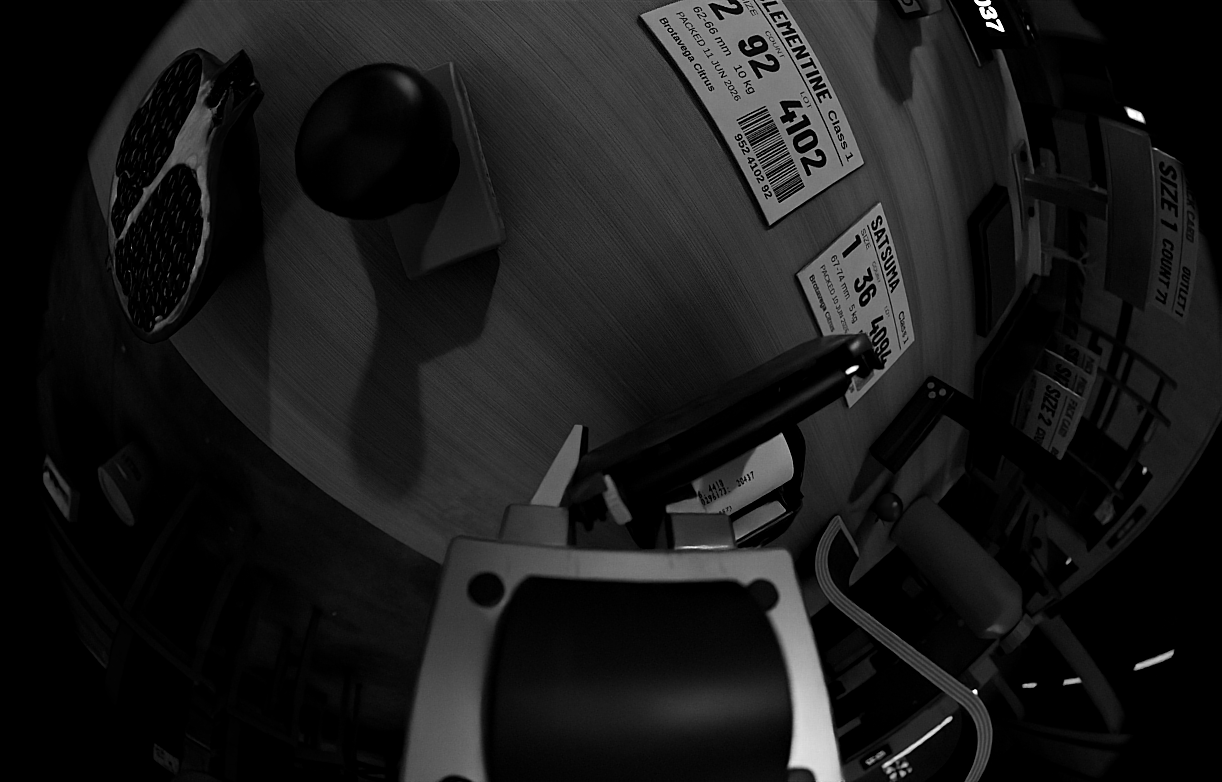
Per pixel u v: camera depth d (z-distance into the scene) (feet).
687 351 0.498
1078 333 6.186
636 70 0.303
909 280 0.549
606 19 0.260
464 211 0.282
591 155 0.346
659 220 0.402
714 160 0.379
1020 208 0.547
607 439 0.532
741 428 0.239
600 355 0.467
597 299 0.431
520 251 0.379
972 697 0.337
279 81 0.164
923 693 2.577
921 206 0.477
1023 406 0.730
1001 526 17.192
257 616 2.545
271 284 0.289
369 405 0.406
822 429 0.660
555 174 0.347
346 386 0.384
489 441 0.482
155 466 1.808
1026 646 2.933
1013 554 2.757
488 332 0.413
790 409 0.239
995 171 0.472
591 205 0.374
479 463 0.494
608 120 0.329
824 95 0.346
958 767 0.283
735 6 0.263
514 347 0.431
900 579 7.307
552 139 0.326
